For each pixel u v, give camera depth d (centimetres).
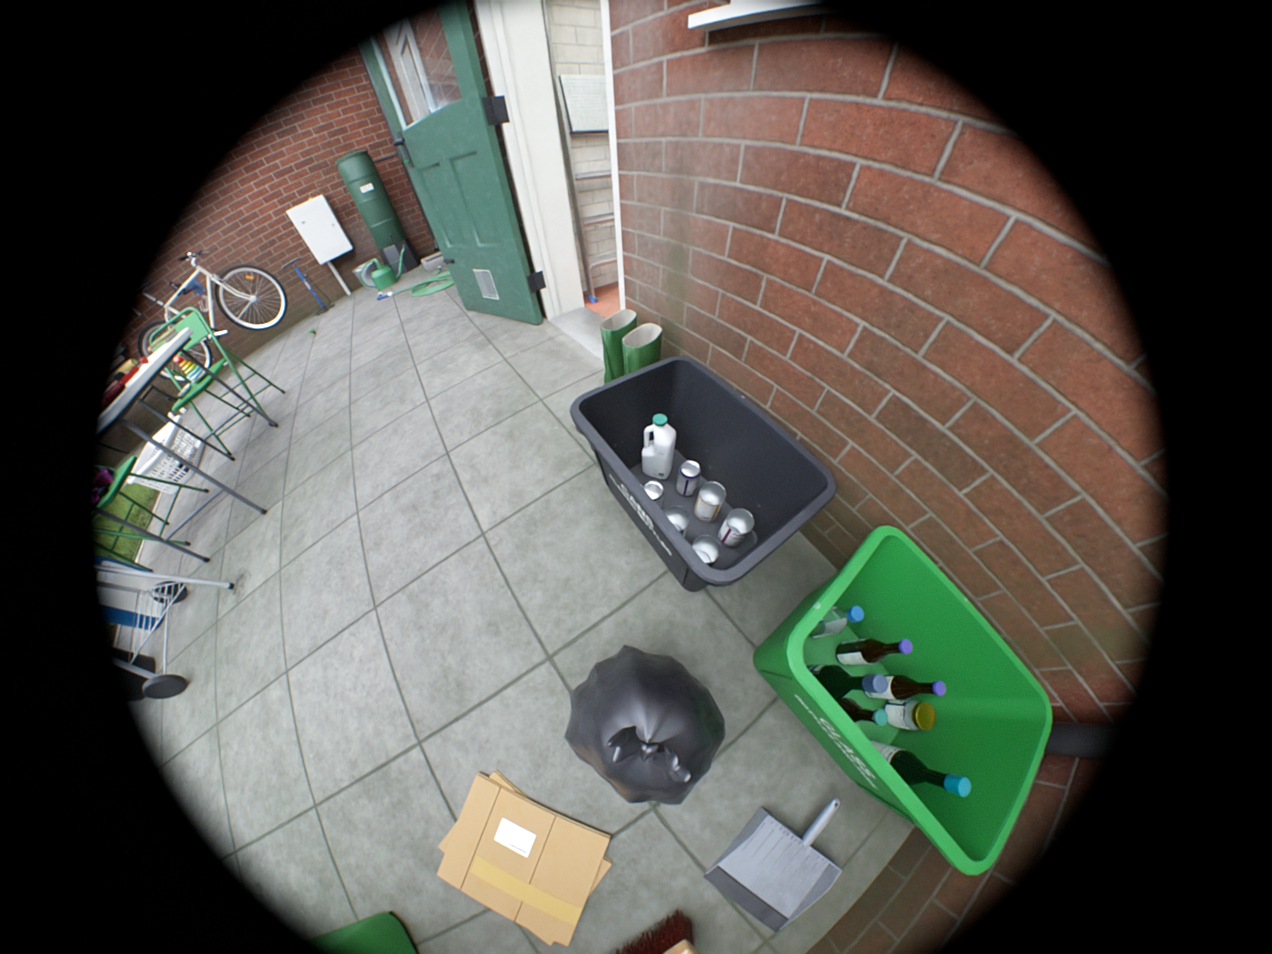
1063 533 26.5
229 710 56.8
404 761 56.9
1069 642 28.6
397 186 208.8
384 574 83.0
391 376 140.6
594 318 152.8
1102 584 22.5
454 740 60.5
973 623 39.6
